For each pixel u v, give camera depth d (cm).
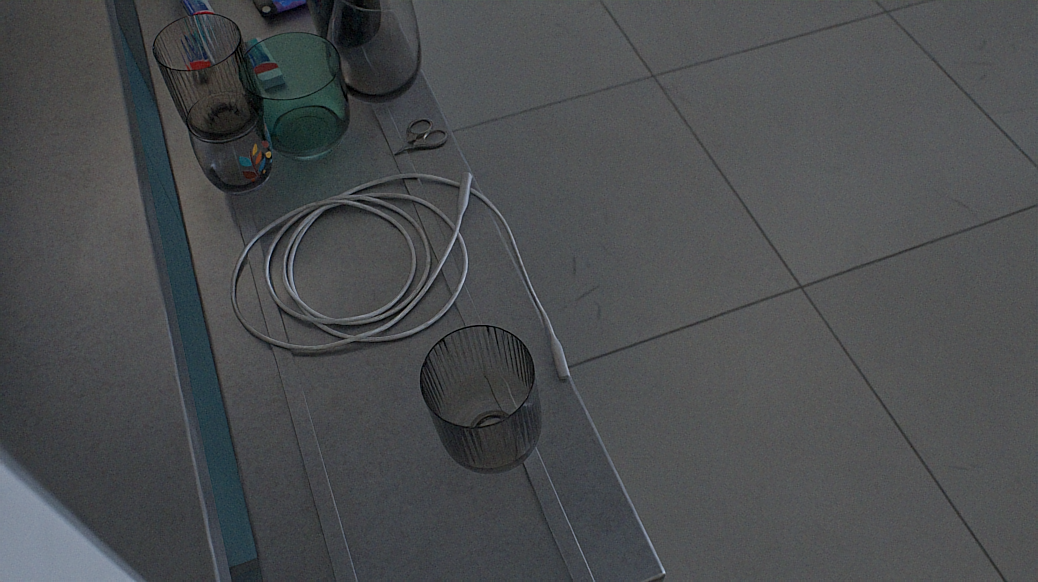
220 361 71.2
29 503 24.5
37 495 25.4
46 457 60.5
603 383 166.1
